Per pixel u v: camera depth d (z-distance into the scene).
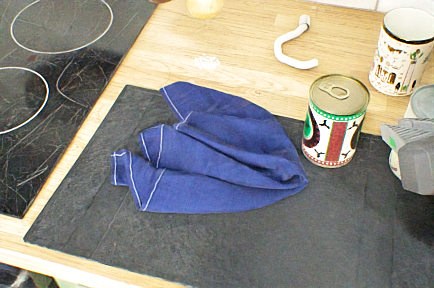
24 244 0.619
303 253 0.599
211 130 0.700
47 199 0.663
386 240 0.608
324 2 0.938
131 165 0.664
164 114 0.755
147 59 0.846
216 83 0.804
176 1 0.957
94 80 0.805
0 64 0.836
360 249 0.601
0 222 0.641
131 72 0.825
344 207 0.641
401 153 0.407
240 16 0.921
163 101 0.773
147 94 0.784
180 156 0.681
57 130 0.735
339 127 0.621
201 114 0.719
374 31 0.884
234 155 0.672
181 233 0.620
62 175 0.688
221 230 0.622
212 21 0.913
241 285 0.574
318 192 0.656
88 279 0.601
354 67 0.823
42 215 0.641
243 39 0.877
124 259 0.599
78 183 0.674
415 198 0.647
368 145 0.707
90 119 0.757
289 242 0.609
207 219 0.633
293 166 0.642
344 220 0.628
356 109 0.614
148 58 0.848
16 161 0.698
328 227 0.622
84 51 0.854
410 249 0.600
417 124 0.505
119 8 0.935
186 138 0.687
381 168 0.680
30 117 0.754
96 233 0.623
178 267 0.590
